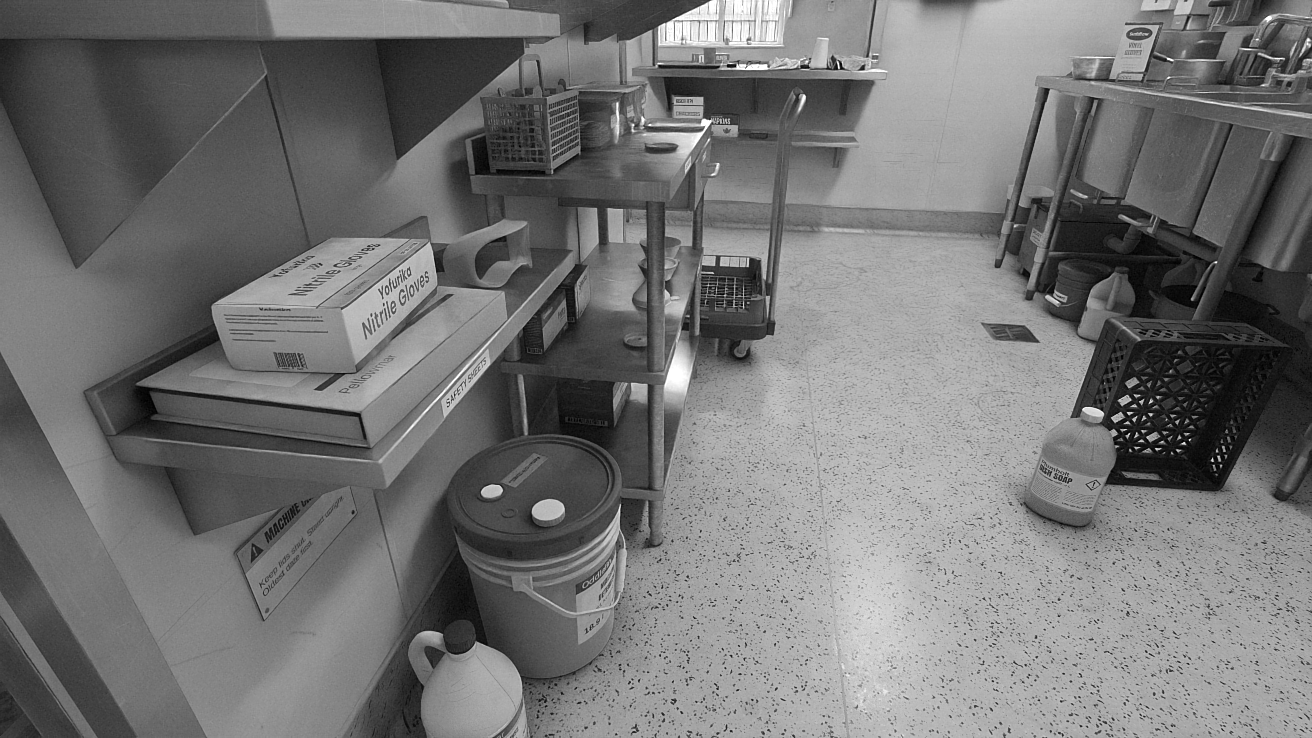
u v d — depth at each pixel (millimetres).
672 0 1862
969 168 3679
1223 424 1692
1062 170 2667
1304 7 2348
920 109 3576
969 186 3723
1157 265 3062
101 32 395
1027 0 3273
